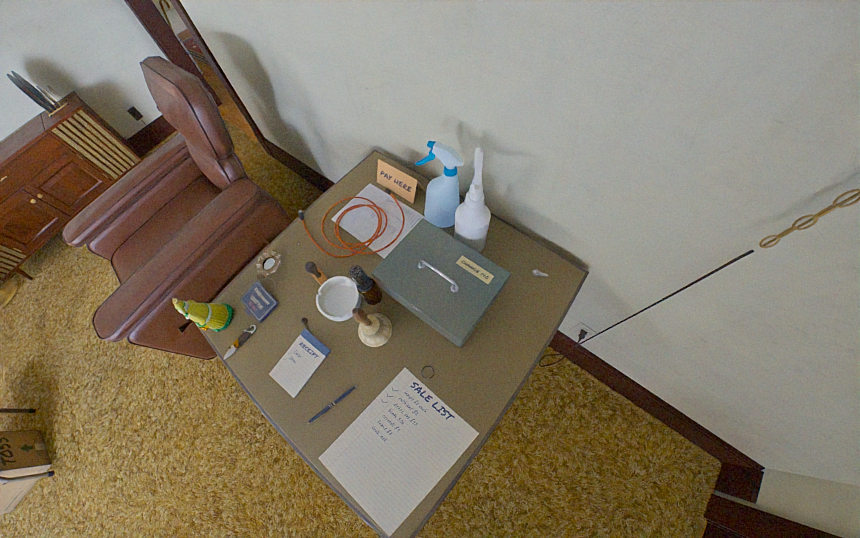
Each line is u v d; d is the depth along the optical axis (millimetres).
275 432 1166
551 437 1128
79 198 1629
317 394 600
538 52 410
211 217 948
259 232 1120
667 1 263
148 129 2073
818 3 187
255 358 638
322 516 1007
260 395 598
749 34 237
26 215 1399
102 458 1080
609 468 1053
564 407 1188
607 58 354
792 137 270
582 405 1186
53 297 1515
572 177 562
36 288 1556
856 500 553
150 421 1172
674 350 735
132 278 847
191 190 1253
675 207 450
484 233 667
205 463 1095
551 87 444
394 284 617
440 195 681
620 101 388
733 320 522
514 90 494
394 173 807
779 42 224
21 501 957
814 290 364
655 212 486
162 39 1748
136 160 1846
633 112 387
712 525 877
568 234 699
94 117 1495
